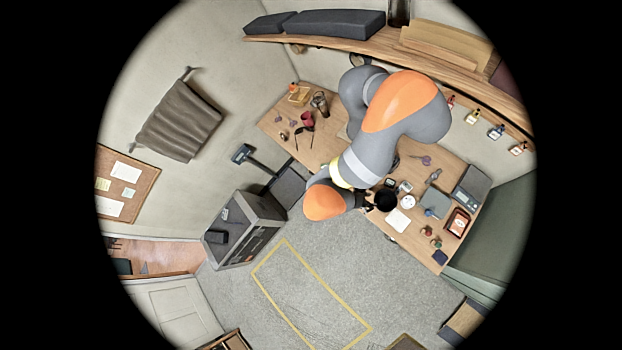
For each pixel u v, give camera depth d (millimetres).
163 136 755
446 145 750
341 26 390
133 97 560
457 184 678
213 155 1214
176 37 551
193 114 836
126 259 2765
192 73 744
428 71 302
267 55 1013
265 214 1467
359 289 1361
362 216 1604
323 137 1050
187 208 1284
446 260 592
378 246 1454
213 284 1849
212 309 1716
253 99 1180
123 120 572
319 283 1494
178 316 1263
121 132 592
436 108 258
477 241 526
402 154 847
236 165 1466
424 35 279
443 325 947
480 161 617
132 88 531
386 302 1237
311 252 1635
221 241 1235
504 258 321
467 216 599
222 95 979
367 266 1419
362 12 380
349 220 1632
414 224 710
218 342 1161
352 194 566
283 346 1318
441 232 652
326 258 1567
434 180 744
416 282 1218
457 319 876
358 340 1162
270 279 1656
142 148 744
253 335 1447
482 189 602
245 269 1790
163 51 548
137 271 2624
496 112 393
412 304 1152
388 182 806
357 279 1402
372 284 1342
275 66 1120
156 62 556
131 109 582
